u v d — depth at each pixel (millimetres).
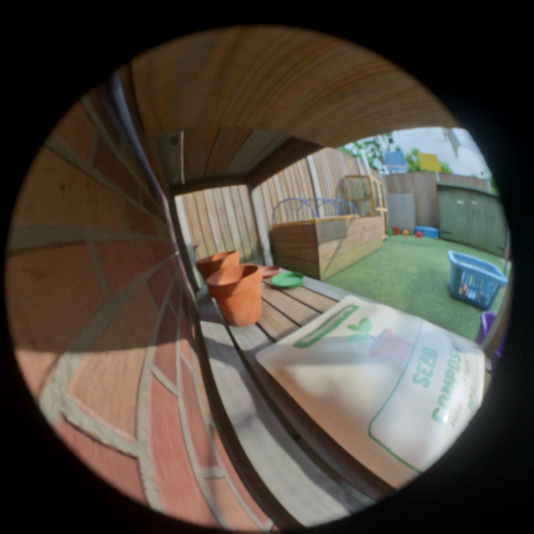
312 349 191
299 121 166
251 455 96
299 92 84
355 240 1198
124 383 61
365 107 77
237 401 193
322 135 213
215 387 359
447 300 359
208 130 260
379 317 191
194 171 513
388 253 1329
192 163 434
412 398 56
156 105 59
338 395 113
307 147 339
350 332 193
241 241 1421
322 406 116
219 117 135
